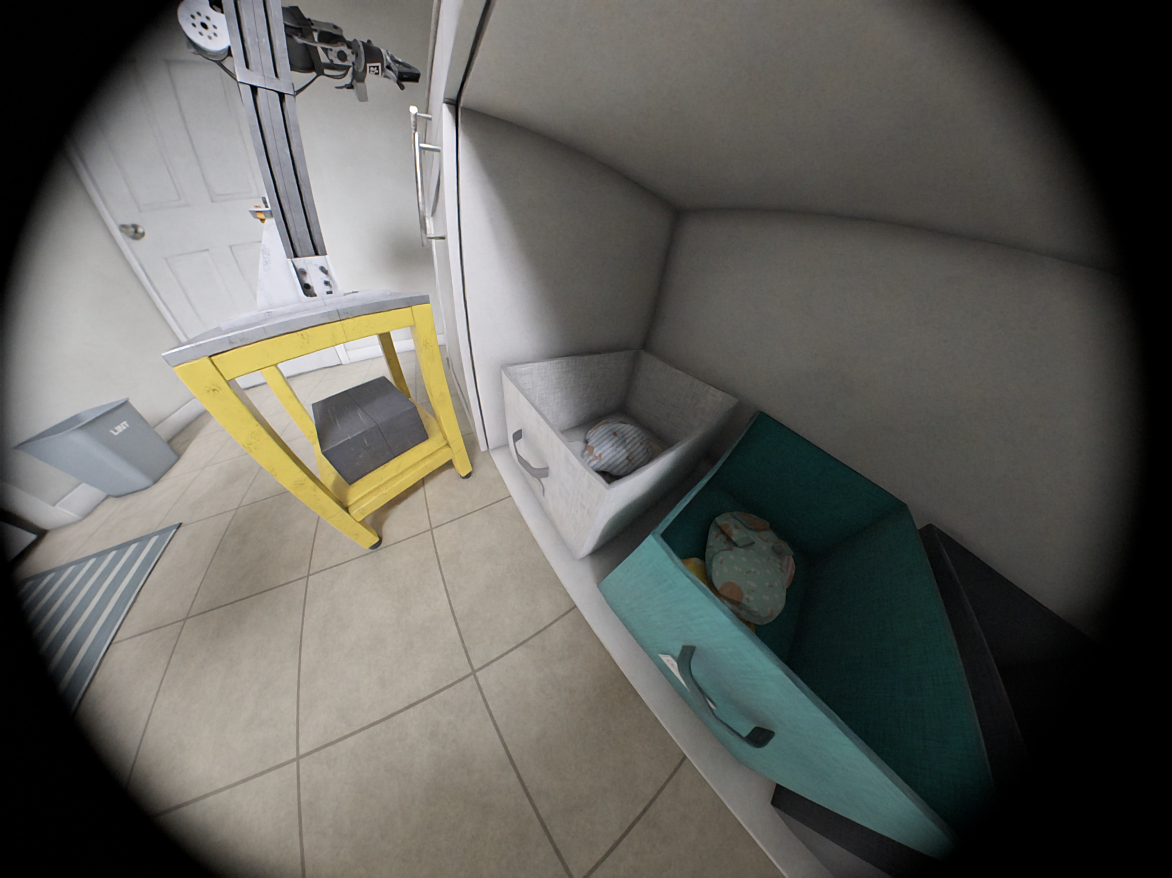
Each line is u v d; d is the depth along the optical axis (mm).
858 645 114
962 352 114
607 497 198
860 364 236
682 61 77
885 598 123
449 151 172
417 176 186
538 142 207
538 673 243
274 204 131
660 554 149
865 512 221
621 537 365
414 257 1020
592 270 394
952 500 137
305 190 150
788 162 144
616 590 235
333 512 259
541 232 298
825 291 249
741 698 98
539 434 298
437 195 301
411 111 176
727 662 108
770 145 133
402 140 620
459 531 429
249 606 182
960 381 122
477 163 193
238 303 553
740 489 429
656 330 594
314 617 219
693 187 282
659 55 77
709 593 116
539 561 403
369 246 842
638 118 153
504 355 398
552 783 127
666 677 187
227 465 376
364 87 184
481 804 100
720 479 469
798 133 103
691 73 86
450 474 553
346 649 203
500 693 213
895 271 157
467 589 336
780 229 268
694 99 111
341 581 283
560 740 171
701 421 480
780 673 73
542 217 284
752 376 412
